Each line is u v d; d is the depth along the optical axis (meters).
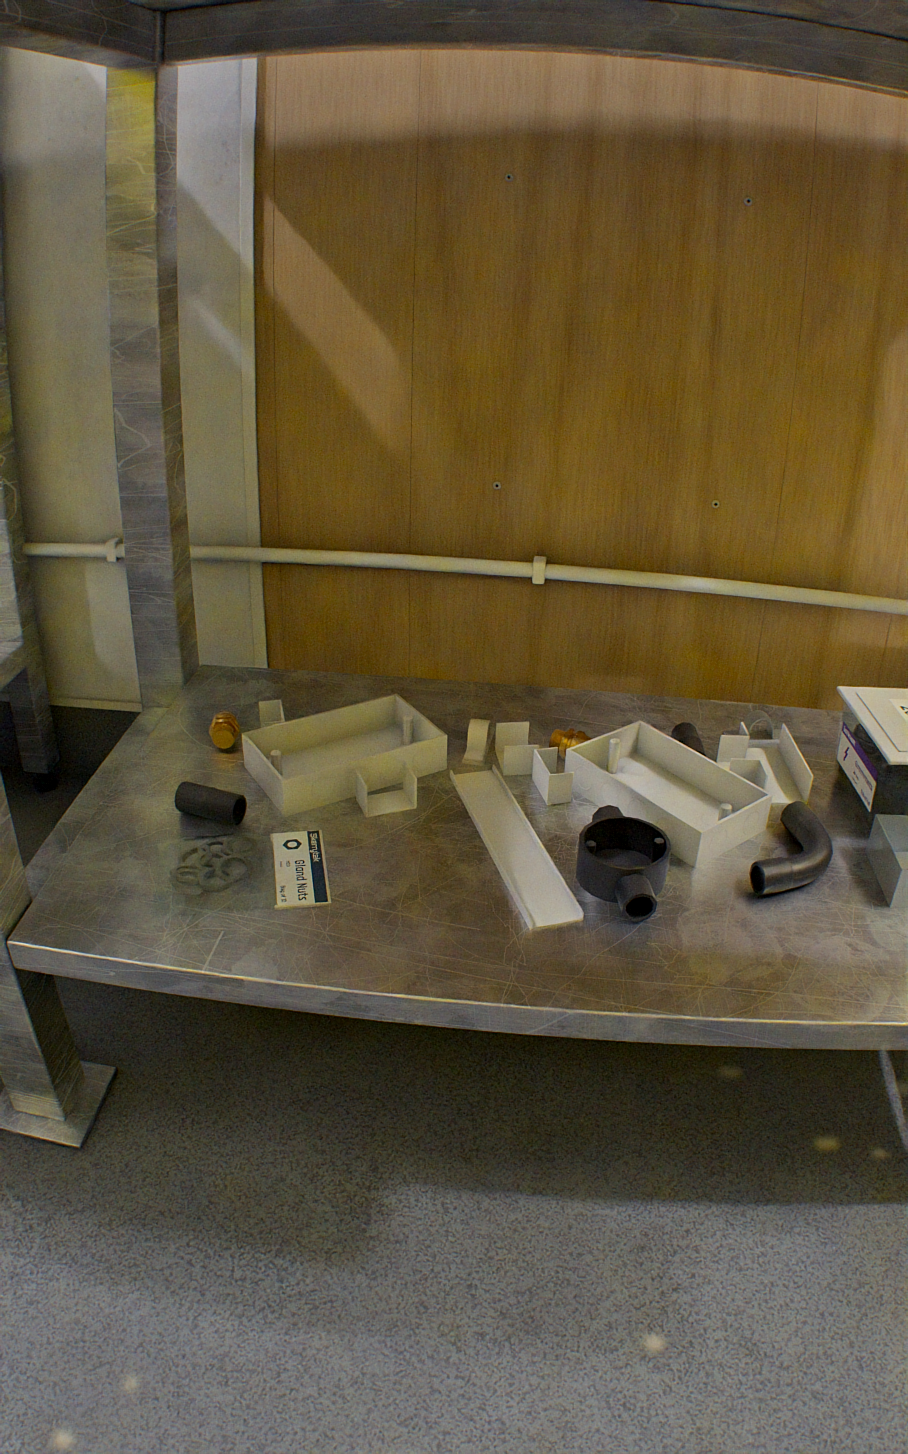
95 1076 0.780
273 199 0.850
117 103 0.695
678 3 0.633
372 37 0.669
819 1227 0.679
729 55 0.651
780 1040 0.610
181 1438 0.518
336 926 0.673
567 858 0.749
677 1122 0.776
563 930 0.677
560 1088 0.808
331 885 0.711
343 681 0.987
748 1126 0.770
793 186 0.793
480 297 0.883
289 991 0.626
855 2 0.542
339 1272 0.645
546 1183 0.722
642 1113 0.784
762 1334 0.600
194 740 0.880
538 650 1.057
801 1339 0.594
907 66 0.632
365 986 0.624
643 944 0.666
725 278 0.847
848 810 0.815
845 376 0.876
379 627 1.064
